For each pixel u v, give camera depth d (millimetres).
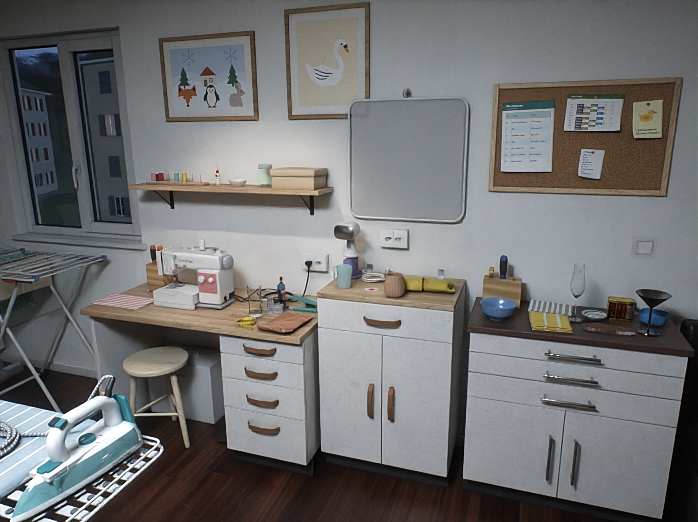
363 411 2311
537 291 2343
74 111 3026
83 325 3347
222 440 2683
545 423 2061
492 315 2089
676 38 1955
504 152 2241
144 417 2935
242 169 2698
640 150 2070
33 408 1318
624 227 2164
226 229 2816
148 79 2761
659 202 2100
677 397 1874
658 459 1947
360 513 2181
